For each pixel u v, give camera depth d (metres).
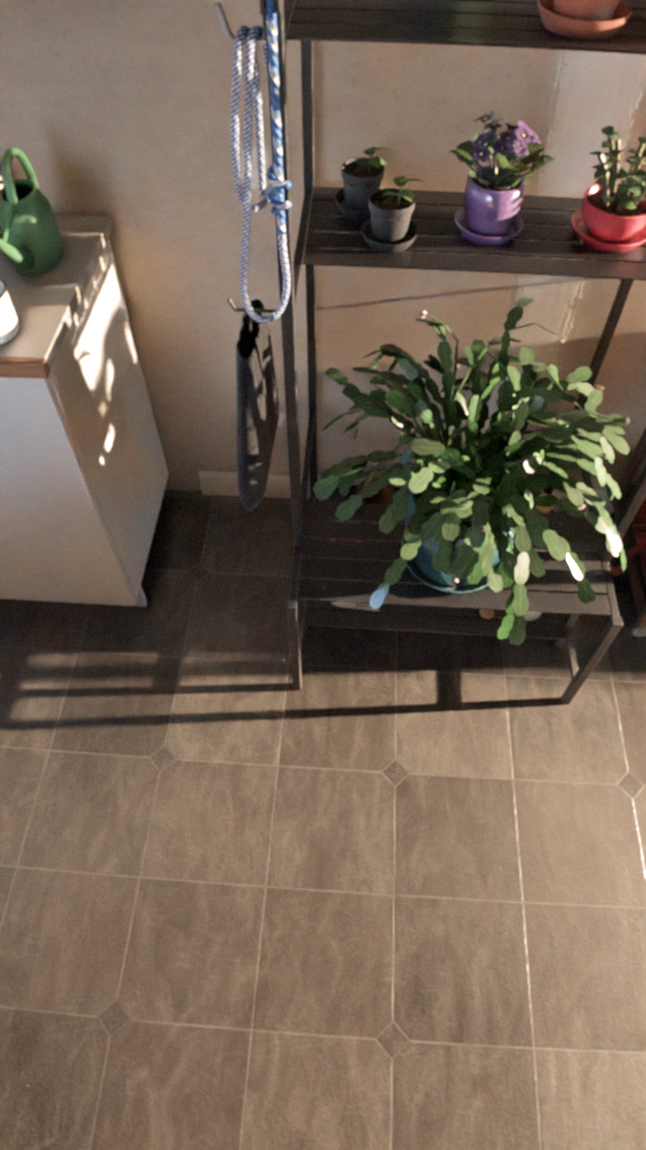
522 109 1.212
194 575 1.932
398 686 1.744
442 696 1.729
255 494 1.267
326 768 1.626
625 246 1.161
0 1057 1.297
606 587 1.463
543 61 1.148
